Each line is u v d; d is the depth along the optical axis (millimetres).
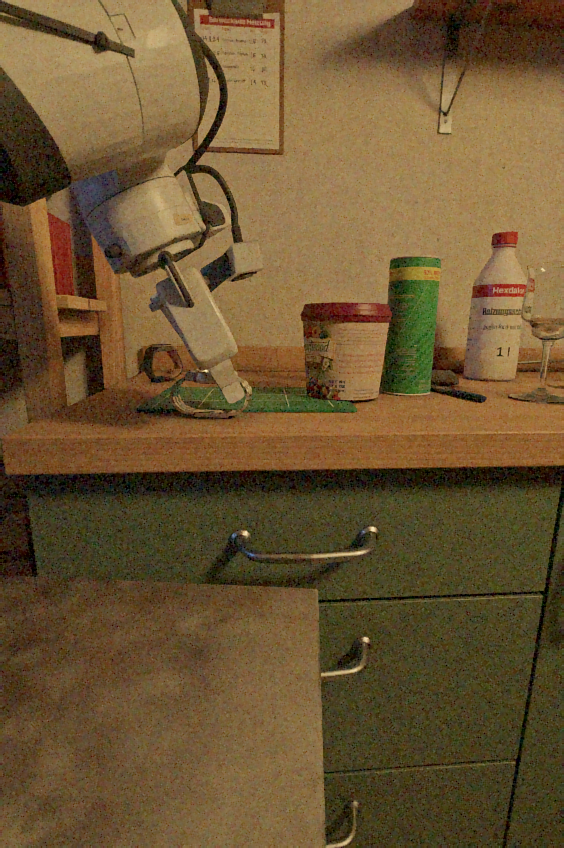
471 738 515
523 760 529
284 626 281
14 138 238
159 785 183
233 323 893
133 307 871
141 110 275
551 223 897
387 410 494
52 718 214
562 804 551
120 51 253
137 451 378
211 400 530
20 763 192
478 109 838
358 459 395
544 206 888
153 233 359
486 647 487
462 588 467
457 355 927
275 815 173
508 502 447
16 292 518
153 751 198
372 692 488
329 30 789
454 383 695
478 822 547
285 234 862
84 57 244
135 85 266
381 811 530
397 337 586
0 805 175
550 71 833
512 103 840
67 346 878
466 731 512
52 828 167
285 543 438
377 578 456
